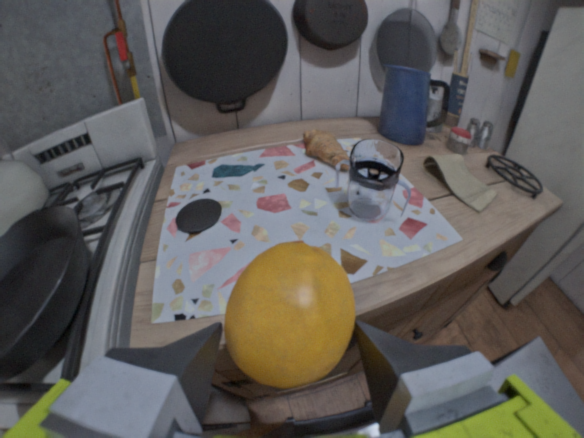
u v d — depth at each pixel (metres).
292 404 0.785
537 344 0.154
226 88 0.473
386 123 0.522
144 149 0.457
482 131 0.521
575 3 0.426
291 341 0.097
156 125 0.523
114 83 0.385
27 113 0.340
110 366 0.056
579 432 0.081
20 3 0.200
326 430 0.552
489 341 0.859
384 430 0.063
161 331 0.205
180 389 0.061
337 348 0.107
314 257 0.122
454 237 0.289
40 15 0.232
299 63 0.526
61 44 0.290
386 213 0.333
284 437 0.208
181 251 0.289
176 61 0.390
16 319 0.143
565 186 0.563
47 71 0.310
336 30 0.439
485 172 0.436
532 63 0.565
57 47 0.290
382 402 0.070
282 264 0.116
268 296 0.106
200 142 0.554
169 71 0.401
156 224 0.331
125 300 0.251
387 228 0.310
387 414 0.064
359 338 0.113
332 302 0.108
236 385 0.408
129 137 0.426
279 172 0.422
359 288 0.245
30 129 0.367
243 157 0.472
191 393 0.068
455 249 0.274
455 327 0.969
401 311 0.352
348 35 0.453
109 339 0.188
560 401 0.105
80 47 0.315
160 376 0.059
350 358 0.549
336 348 0.106
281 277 0.111
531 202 0.348
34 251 0.224
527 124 0.679
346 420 0.574
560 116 0.518
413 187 0.382
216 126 0.583
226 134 0.580
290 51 0.498
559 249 0.642
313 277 0.112
